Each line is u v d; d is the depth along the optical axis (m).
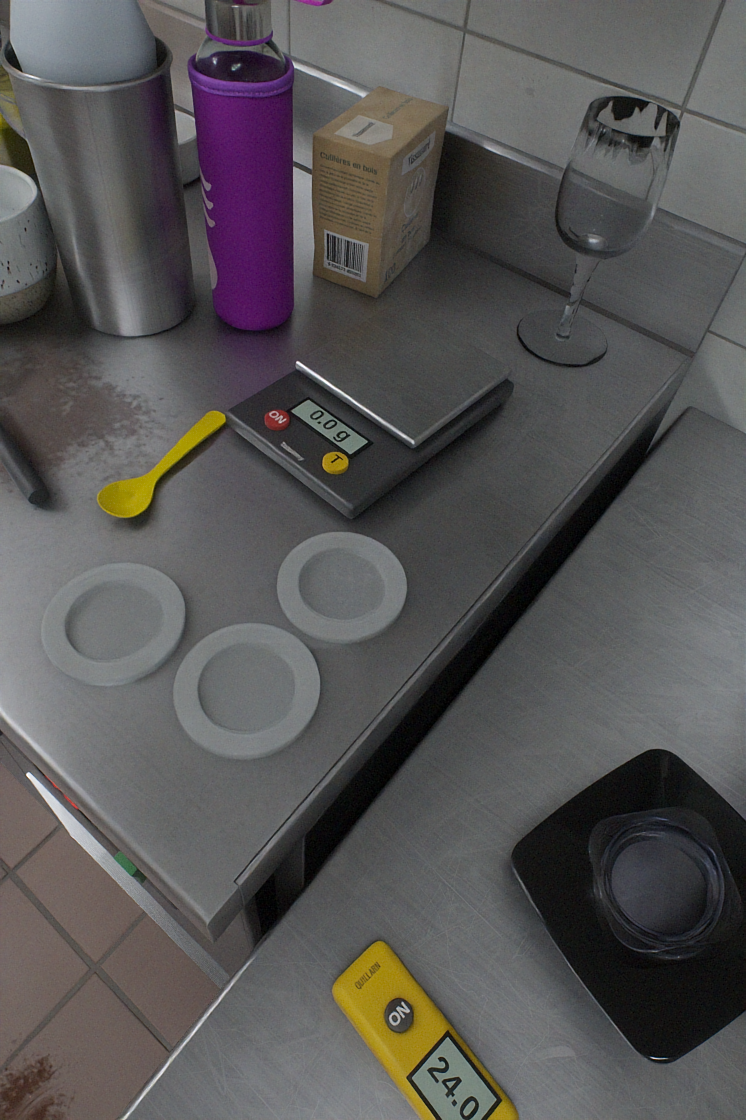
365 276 0.664
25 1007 1.073
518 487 0.543
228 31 0.470
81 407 0.557
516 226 0.696
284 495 0.520
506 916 0.409
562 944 0.381
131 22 0.467
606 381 0.629
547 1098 0.360
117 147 0.498
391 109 0.634
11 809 1.240
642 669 0.514
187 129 0.786
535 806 0.449
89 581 0.463
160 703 0.416
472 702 0.488
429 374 0.565
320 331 0.639
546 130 0.641
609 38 0.570
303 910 0.403
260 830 0.378
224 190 0.537
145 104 0.492
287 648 0.445
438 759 0.462
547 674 0.506
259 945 0.391
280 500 0.517
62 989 1.090
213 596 0.463
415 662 0.446
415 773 0.455
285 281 0.609
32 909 1.152
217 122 0.502
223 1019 0.369
